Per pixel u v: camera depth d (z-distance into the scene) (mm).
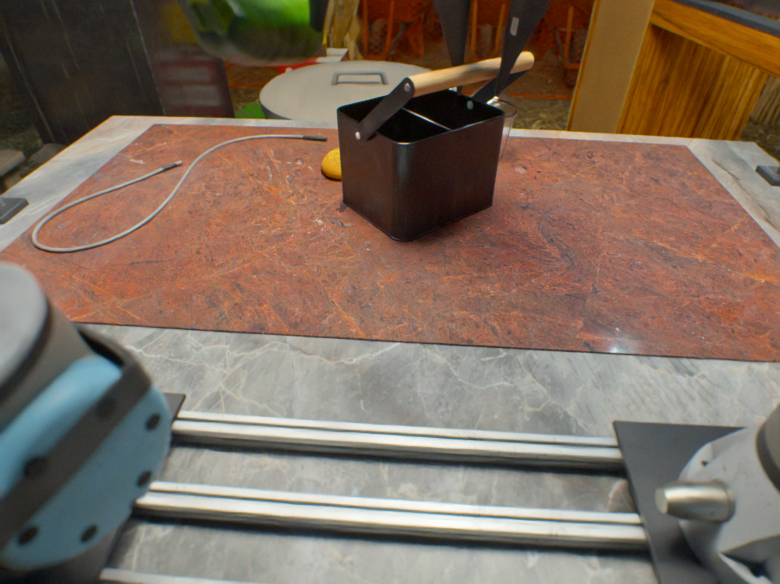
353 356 495
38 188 758
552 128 2915
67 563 313
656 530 337
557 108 3189
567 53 3341
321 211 706
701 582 310
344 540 355
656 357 500
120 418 206
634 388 468
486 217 700
